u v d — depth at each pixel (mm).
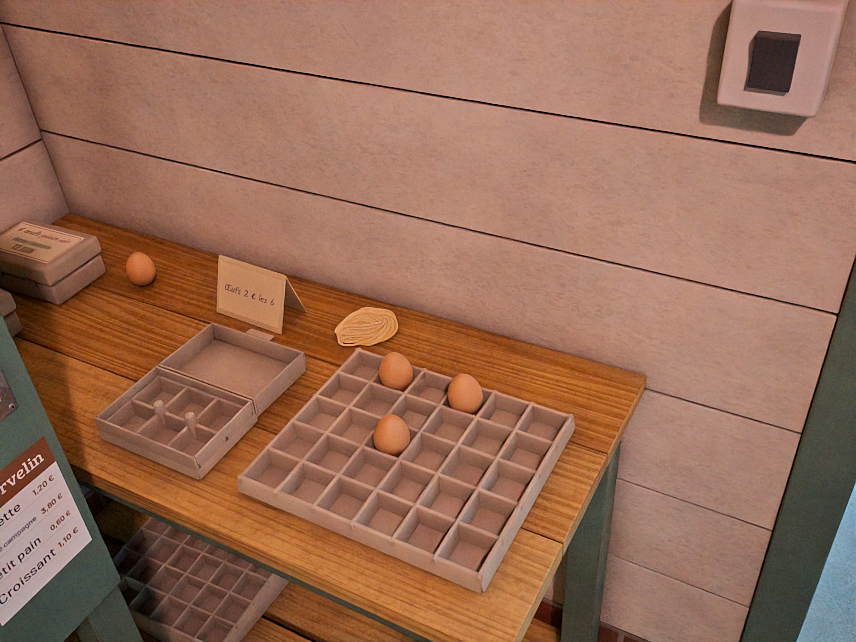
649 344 1044
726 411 1050
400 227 1134
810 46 729
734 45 758
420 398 1020
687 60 827
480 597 824
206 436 1000
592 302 1049
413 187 1084
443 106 993
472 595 826
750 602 1217
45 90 1334
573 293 1056
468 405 994
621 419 1008
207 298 1254
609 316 1049
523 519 888
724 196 888
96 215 1459
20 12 1258
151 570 1558
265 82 1105
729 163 866
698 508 1161
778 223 877
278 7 1027
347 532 881
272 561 886
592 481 935
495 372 1088
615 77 872
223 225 1310
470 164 1021
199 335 1133
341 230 1191
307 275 1281
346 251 1210
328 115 1085
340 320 1194
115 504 1732
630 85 869
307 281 1277
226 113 1171
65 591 854
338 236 1201
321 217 1196
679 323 1005
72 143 1377
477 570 843
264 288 1168
